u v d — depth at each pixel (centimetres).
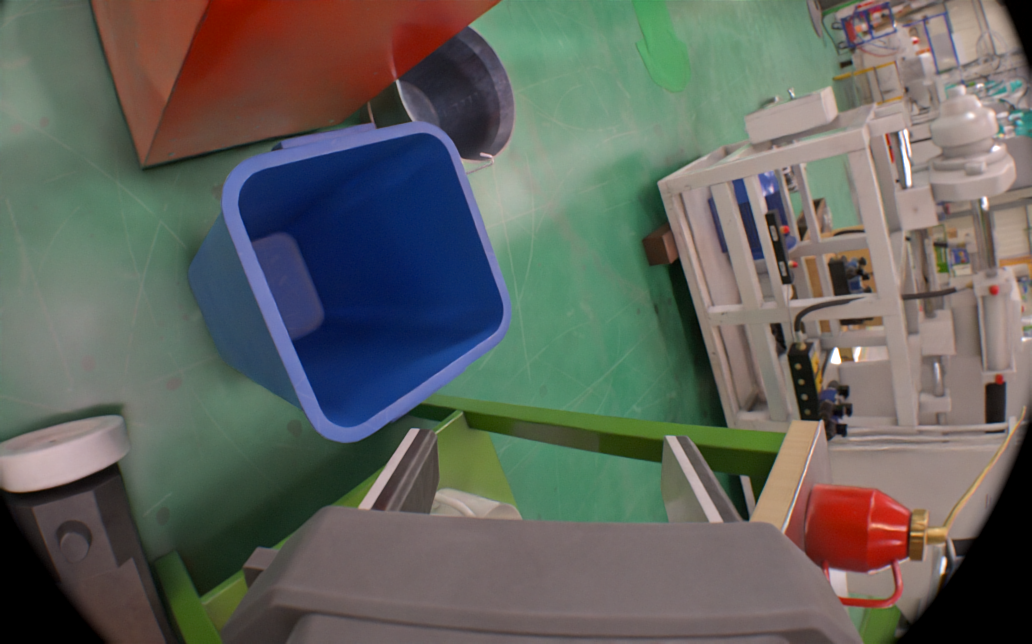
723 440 56.0
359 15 52.3
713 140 253.0
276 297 91.2
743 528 8.6
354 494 74.1
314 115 85.9
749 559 7.8
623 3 207.6
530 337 137.3
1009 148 1220.1
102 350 70.9
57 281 67.8
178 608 56.2
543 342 140.6
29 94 67.2
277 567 8.4
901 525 37.9
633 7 213.7
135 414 72.6
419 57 75.4
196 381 79.9
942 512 146.8
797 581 7.2
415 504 13.0
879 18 660.4
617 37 198.6
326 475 92.7
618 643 6.7
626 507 156.3
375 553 8.4
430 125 60.0
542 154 153.2
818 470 47.8
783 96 376.5
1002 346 130.0
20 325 63.2
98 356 70.3
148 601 54.4
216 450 80.2
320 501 91.0
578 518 139.8
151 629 53.5
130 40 58.3
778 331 226.2
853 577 178.3
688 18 258.3
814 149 143.6
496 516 80.9
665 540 8.5
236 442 82.7
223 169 88.3
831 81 570.5
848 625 7.1
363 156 58.8
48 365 65.2
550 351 142.1
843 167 525.5
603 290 164.7
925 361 179.4
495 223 134.5
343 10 49.5
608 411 156.8
